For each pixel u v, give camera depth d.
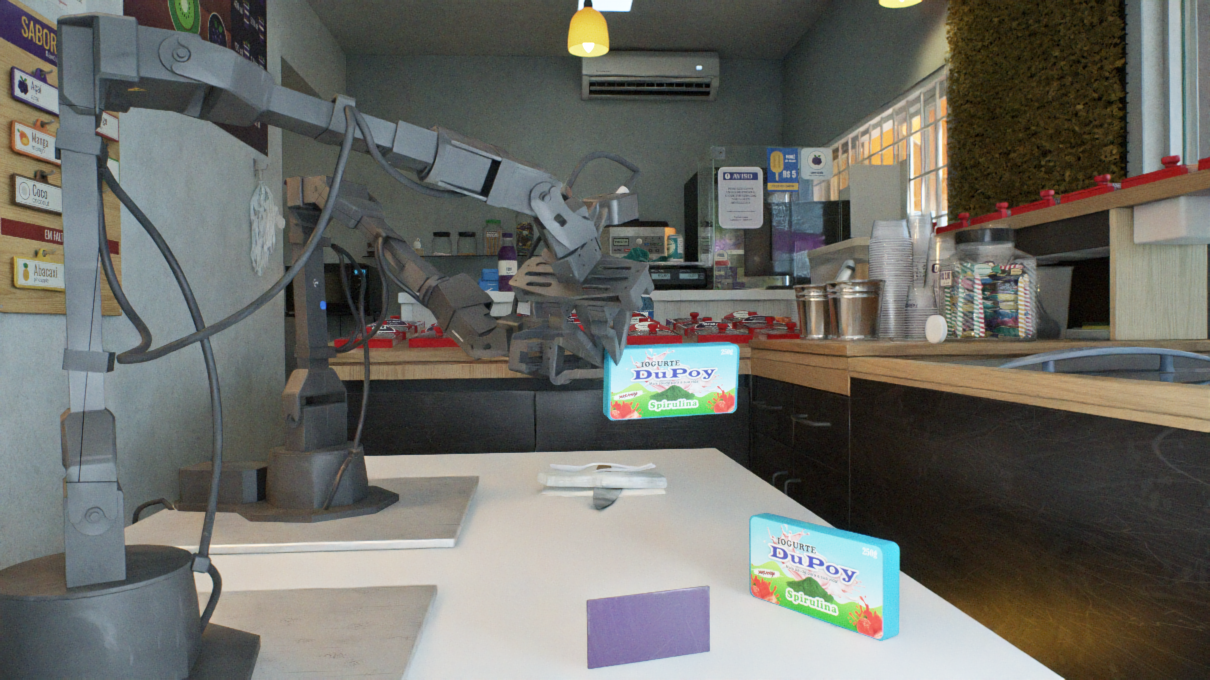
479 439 2.107
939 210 3.341
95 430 0.532
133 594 0.524
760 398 2.063
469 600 0.772
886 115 3.989
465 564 0.891
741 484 1.327
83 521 0.518
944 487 1.108
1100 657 0.792
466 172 0.701
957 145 3.020
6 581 0.529
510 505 1.188
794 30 4.861
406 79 5.218
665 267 3.528
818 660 0.623
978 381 1.014
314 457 1.087
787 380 1.823
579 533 1.021
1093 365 1.427
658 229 4.749
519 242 5.159
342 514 1.066
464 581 0.830
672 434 2.142
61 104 0.532
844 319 1.763
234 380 2.954
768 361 1.978
